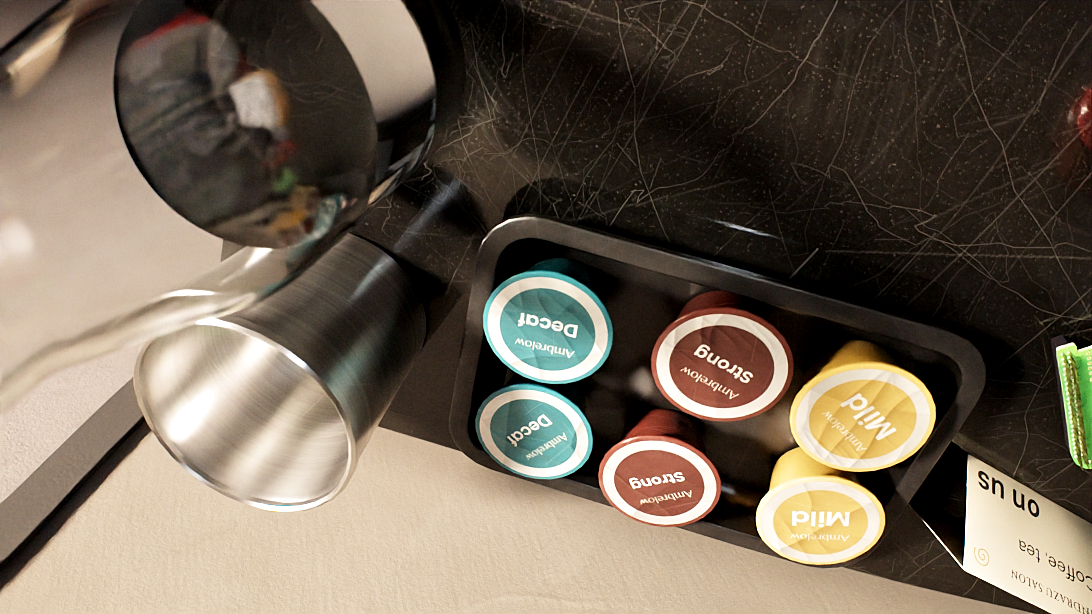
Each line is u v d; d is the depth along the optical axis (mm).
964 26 222
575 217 284
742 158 259
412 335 306
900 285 271
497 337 281
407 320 302
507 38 255
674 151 263
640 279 289
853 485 282
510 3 249
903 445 268
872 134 246
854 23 229
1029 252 254
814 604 347
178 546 302
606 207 279
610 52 250
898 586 366
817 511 292
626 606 326
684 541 365
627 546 354
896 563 343
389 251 311
